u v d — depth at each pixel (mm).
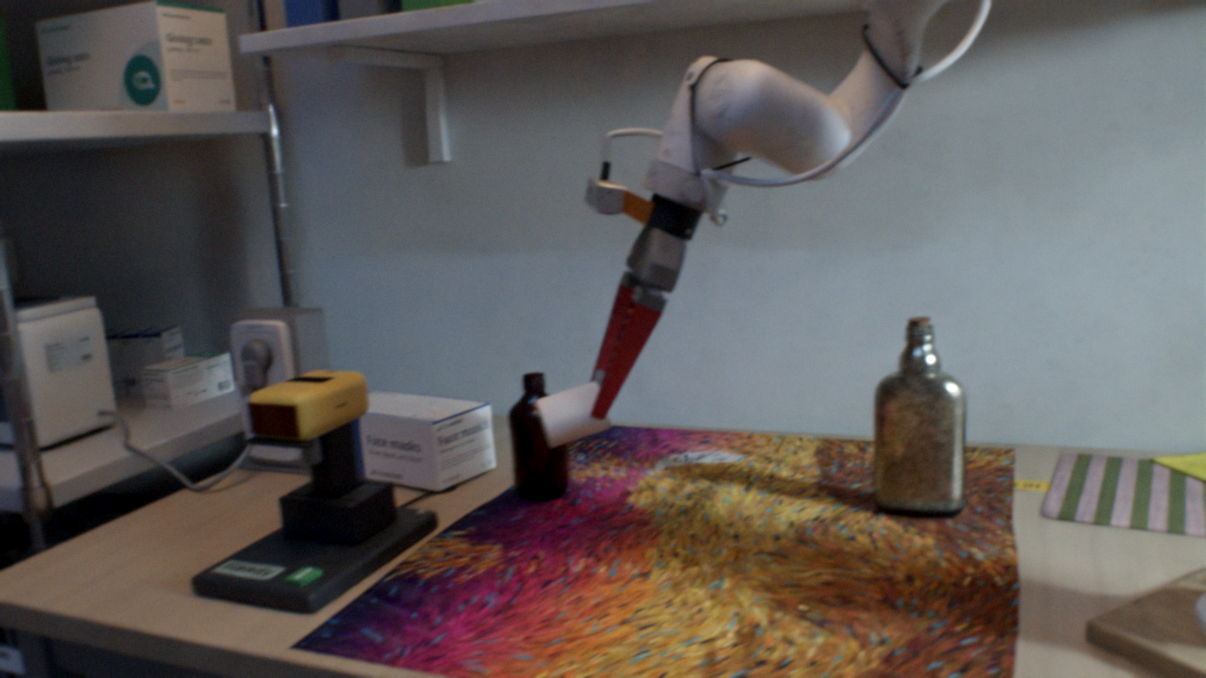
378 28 1110
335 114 1464
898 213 1185
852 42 1165
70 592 912
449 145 1397
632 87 1280
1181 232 1072
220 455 1699
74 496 1145
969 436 1207
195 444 1320
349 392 938
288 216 1481
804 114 815
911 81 785
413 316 1484
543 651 758
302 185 1514
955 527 940
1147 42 1046
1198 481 1008
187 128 1294
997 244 1149
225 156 1560
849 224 1210
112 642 849
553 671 727
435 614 829
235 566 903
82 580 938
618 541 960
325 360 1248
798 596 822
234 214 1577
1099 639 707
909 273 1195
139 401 1493
